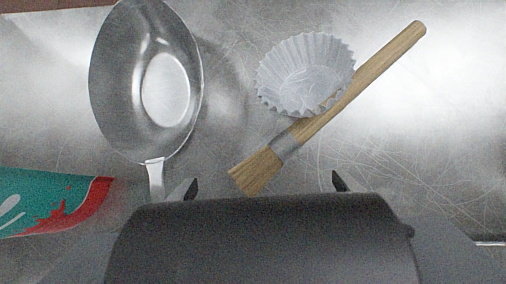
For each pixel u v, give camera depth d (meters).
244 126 0.276
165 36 0.287
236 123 0.277
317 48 0.260
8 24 0.320
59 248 0.278
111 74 0.271
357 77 0.251
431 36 0.269
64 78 0.304
